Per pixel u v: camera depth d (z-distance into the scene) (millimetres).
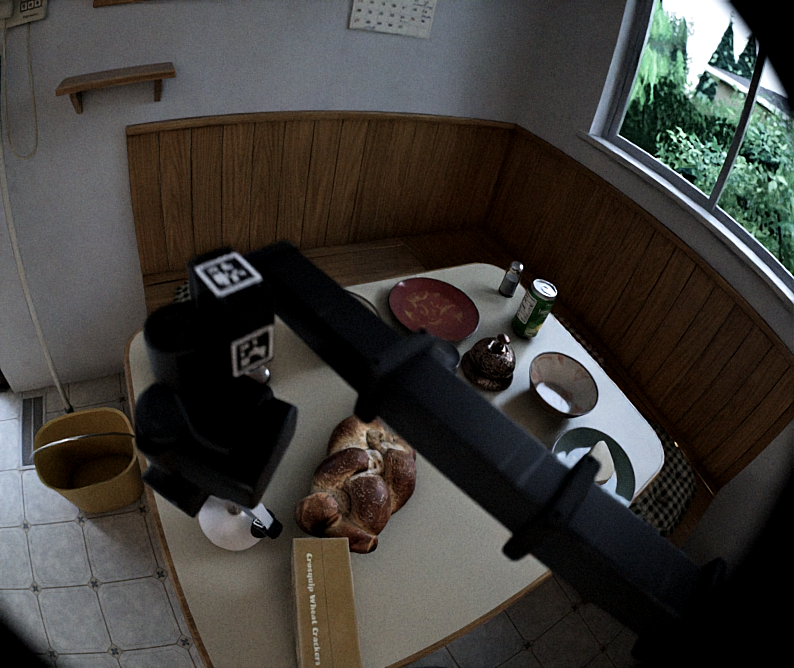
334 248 1560
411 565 496
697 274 987
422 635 416
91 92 868
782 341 716
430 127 1406
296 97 1158
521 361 831
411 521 550
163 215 1192
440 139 1458
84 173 999
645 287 1179
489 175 1681
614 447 663
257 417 254
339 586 374
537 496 175
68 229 1072
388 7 1059
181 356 225
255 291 237
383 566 492
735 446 863
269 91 1110
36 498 1024
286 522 524
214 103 1062
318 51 1087
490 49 1295
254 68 1044
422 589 469
